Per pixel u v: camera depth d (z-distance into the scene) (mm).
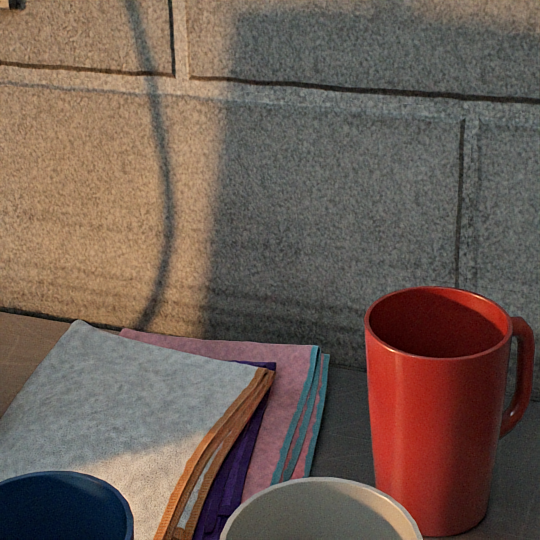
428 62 626
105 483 417
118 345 659
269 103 672
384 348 511
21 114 744
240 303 728
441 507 530
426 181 650
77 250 764
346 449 613
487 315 553
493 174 634
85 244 760
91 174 739
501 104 618
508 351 518
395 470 533
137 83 702
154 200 727
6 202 774
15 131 750
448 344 574
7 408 664
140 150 718
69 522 429
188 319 748
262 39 660
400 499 538
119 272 757
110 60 704
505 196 635
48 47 718
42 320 773
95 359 649
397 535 400
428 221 658
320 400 644
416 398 508
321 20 642
